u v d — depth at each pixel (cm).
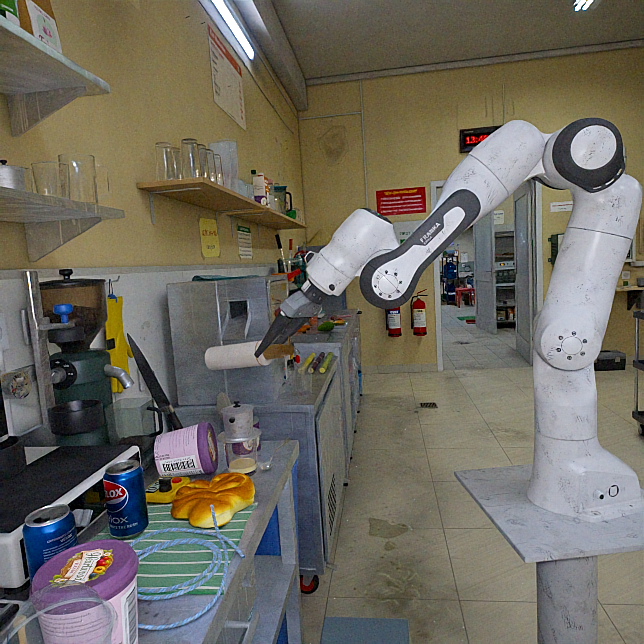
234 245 287.8
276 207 312.8
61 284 105.8
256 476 104.1
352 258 93.8
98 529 86.4
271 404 180.1
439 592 189.8
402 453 328.7
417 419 396.2
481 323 850.3
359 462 318.8
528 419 378.9
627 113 499.6
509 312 838.9
